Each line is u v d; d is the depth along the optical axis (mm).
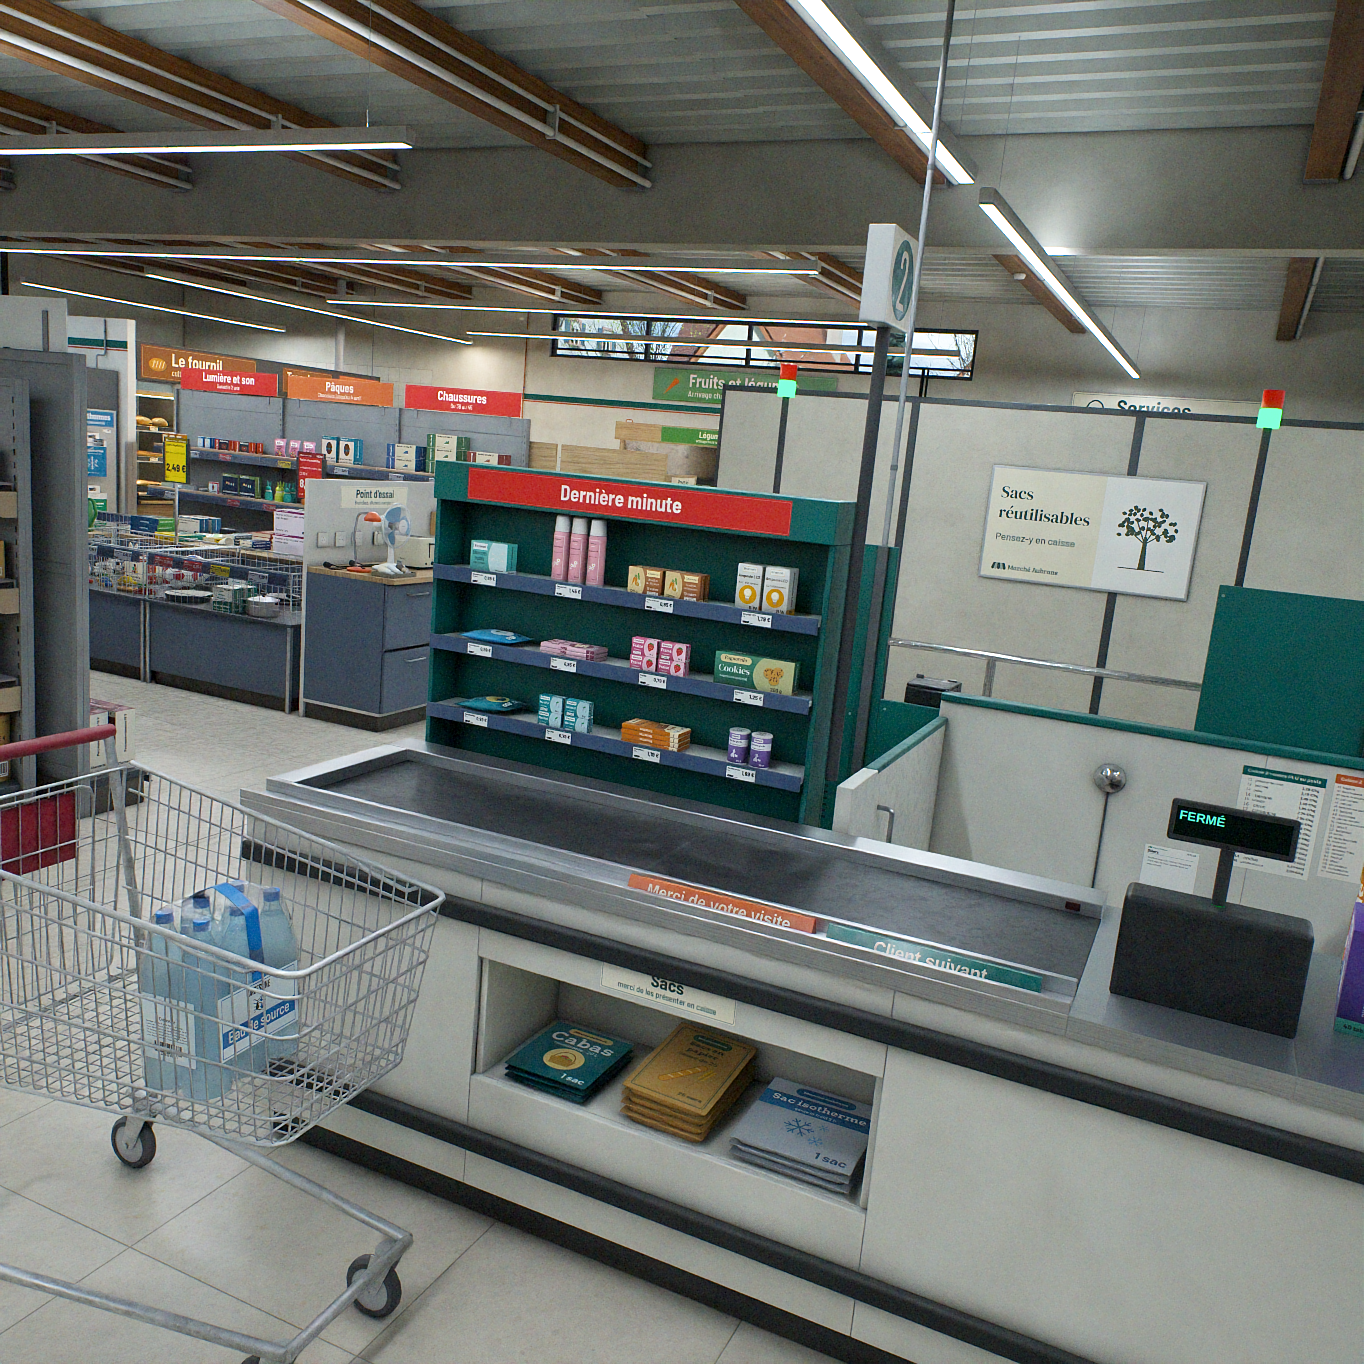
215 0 6420
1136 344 13631
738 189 8026
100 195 10447
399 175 9136
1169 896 2109
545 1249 2618
